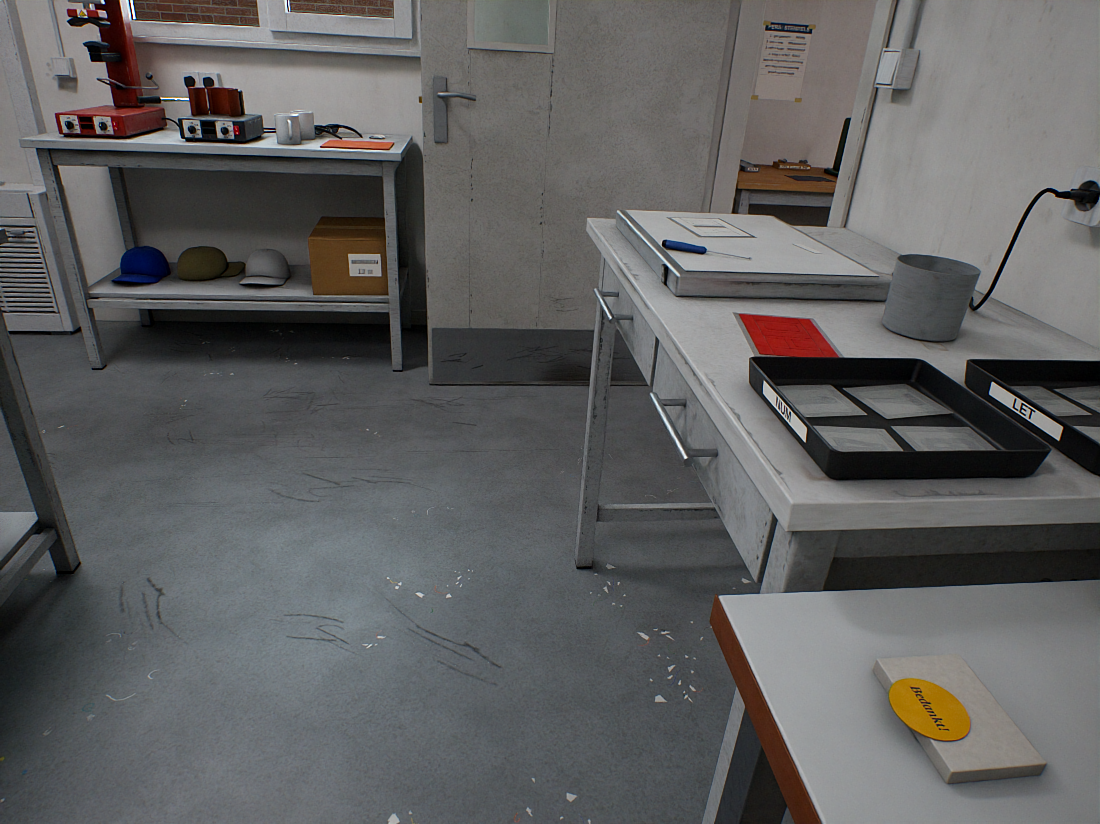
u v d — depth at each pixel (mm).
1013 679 497
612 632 1616
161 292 2644
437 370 2716
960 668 488
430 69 2238
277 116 2426
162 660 1465
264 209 3035
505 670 1498
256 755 1283
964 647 523
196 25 2746
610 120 2374
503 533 1927
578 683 1478
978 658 514
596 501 1718
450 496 2072
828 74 3041
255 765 1265
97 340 2660
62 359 2766
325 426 2404
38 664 1433
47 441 2211
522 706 1417
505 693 1444
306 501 2006
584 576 1786
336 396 2613
